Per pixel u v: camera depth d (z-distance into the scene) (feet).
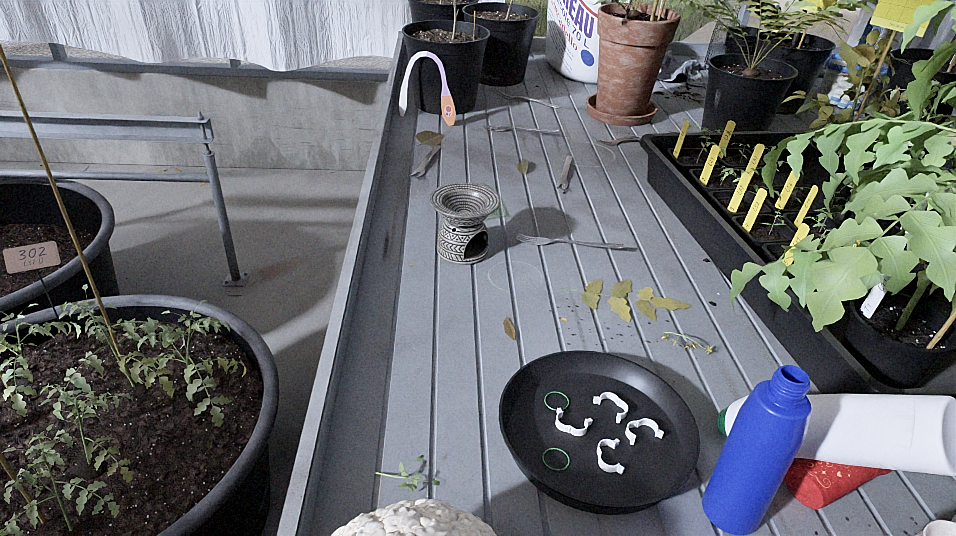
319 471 2.371
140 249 7.929
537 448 2.536
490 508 2.325
